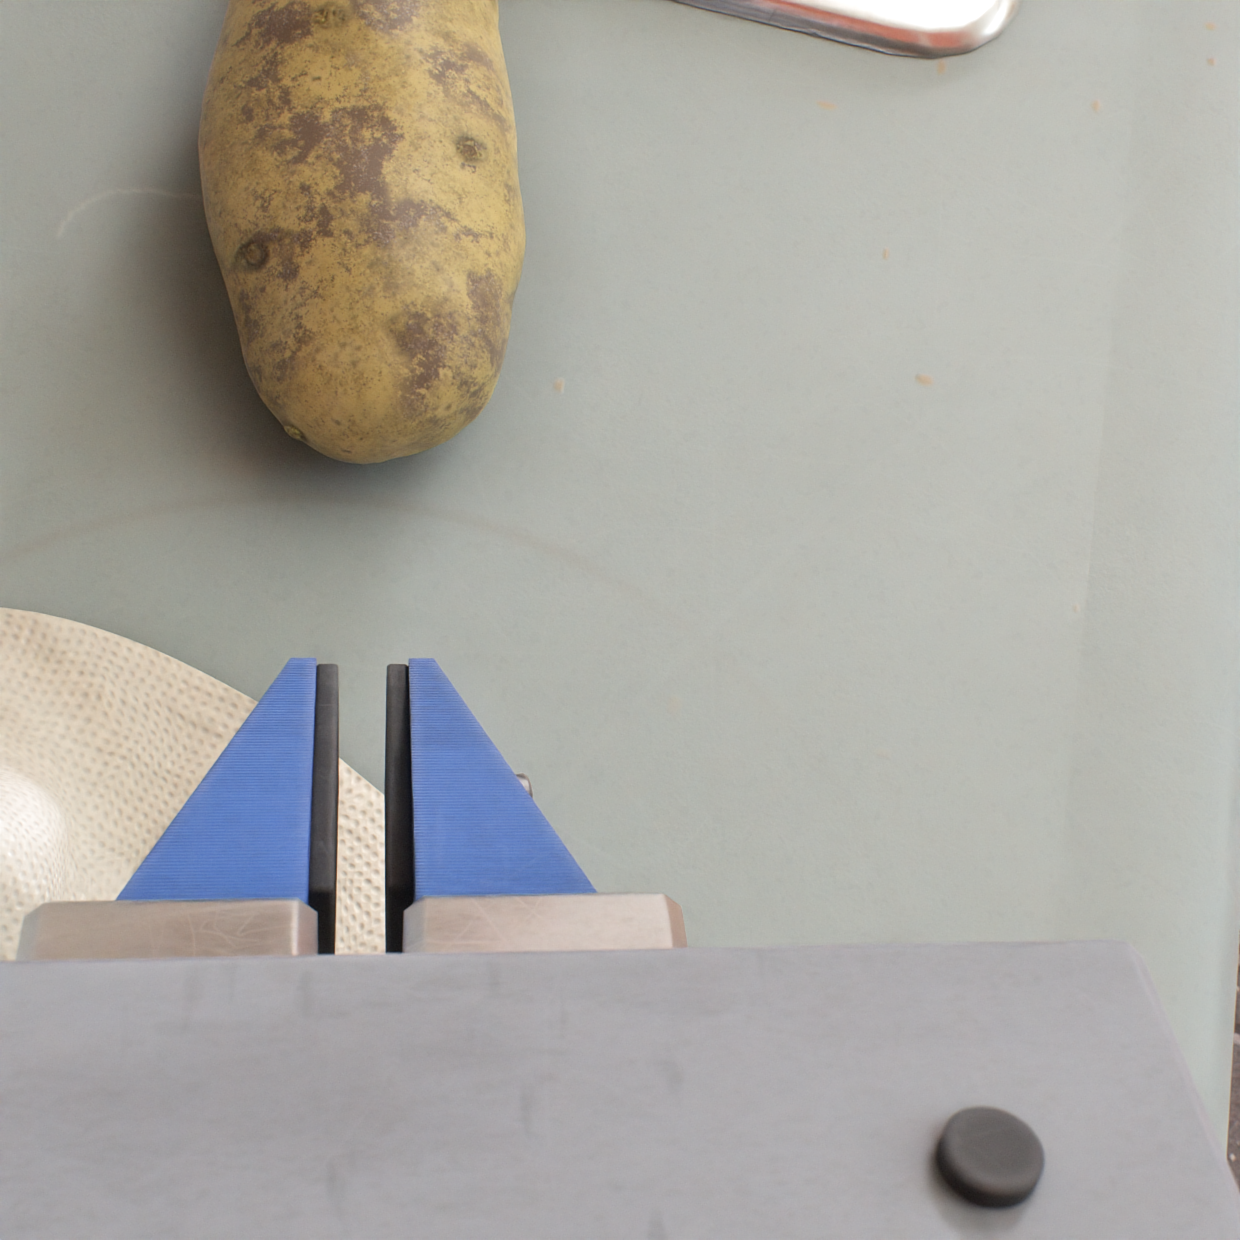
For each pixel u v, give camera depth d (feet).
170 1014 0.358
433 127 0.833
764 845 0.857
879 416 0.943
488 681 0.864
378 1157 0.338
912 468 0.935
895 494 0.929
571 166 0.965
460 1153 0.340
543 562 0.888
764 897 0.848
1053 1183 0.348
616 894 0.454
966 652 0.905
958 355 0.962
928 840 0.870
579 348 0.930
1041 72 1.032
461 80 0.848
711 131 0.986
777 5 1.008
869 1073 0.363
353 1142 0.340
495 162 0.853
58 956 0.423
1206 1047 0.856
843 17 1.010
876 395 0.946
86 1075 0.346
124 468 0.872
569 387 0.922
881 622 0.904
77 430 0.875
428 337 0.817
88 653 0.836
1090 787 0.890
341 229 0.811
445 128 0.836
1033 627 0.915
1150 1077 0.369
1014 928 0.861
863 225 0.980
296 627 0.858
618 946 0.441
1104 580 0.930
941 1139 0.347
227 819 0.483
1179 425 0.964
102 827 0.808
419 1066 0.354
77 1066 0.347
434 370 0.819
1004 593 0.919
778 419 0.933
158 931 0.431
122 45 0.950
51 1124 0.337
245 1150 0.336
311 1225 0.326
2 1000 0.357
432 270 0.818
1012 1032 0.375
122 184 0.923
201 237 0.919
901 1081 0.363
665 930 0.446
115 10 0.956
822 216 0.978
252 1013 0.360
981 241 0.988
